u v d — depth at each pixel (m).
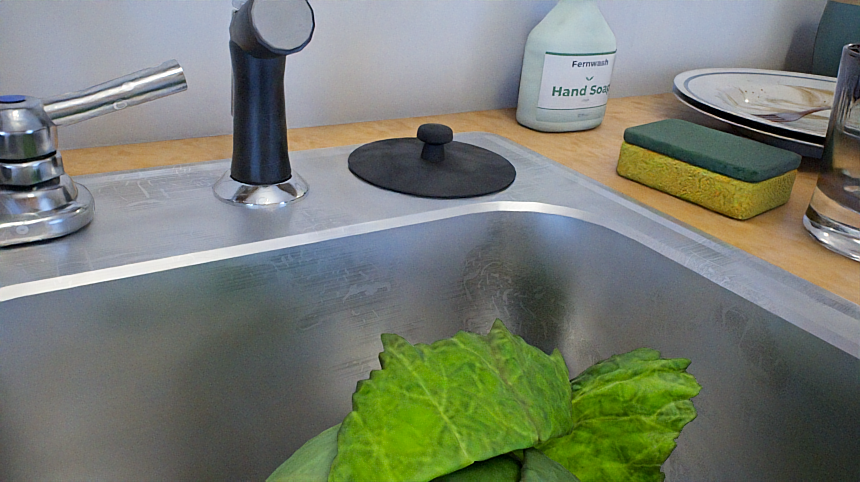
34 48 0.412
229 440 0.369
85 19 0.420
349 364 0.395
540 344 0.444
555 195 0.429
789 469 0.327
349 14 0.508
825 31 0.738
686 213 0.425
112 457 0.337
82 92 0.329
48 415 0.313
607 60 0.553
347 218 0.375
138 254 0.321
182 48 0.456
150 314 0.322
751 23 0.756
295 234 0.352
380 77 0.542
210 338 0.343
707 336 0.357
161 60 0.452
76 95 0.327
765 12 0.761
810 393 0.315
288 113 0.513
